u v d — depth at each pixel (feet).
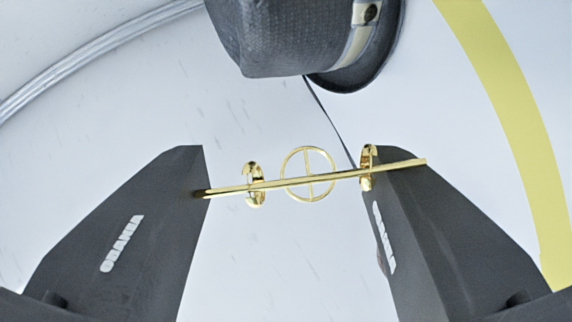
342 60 0.856
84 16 0.926
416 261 0.194
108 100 1.124
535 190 0.507
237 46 0.926
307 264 1.258
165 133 1.198
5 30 0.629
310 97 1.396
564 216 0.441
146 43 1.231
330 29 0.698
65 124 1.055
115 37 1.097
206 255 1.177
